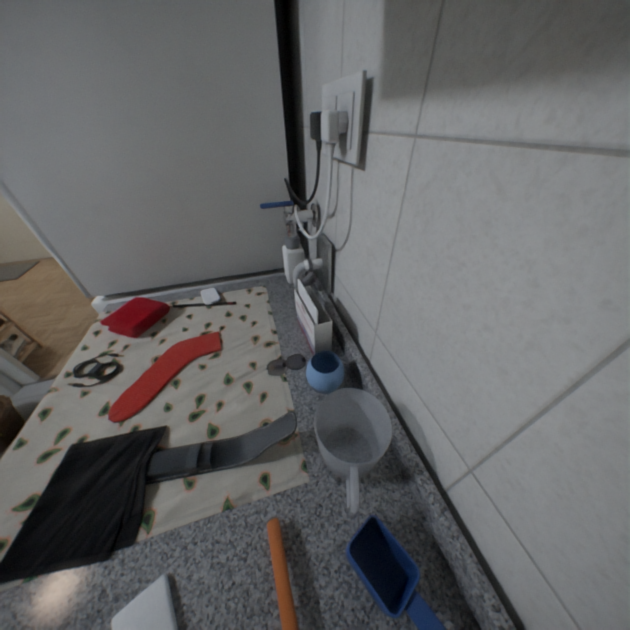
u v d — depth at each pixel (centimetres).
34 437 35.5
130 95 42.6
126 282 62.5
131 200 52.0
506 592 21.2
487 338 18.0
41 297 225.4
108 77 40.7
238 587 23.8
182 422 37.0
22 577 24.4
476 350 19.2
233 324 54.5
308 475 31.2
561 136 11.8
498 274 16.2
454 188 18.3
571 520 14.7
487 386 18.9
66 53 38.0
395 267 28.3
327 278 51.8
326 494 29.6
